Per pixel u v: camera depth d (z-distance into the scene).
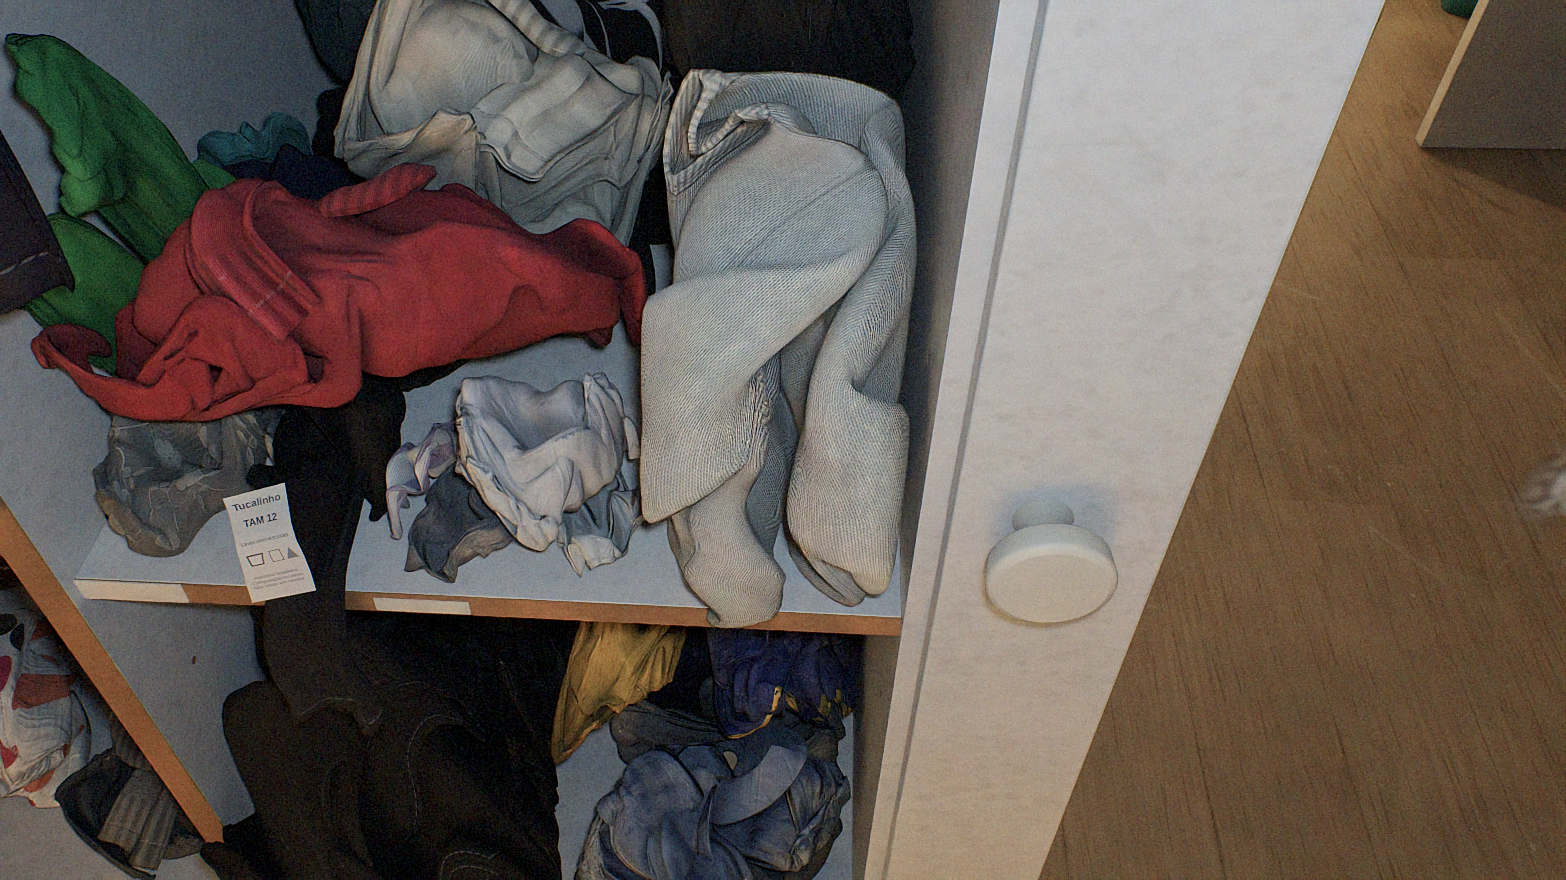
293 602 0.560
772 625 0.583
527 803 0.873
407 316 0.505
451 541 0.597
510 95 0.543
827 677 0.835
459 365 0.676
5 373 0.527
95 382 0.535
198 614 0.704
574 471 0.542
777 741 0.817
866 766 0.790
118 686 0.636
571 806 0.939
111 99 0.497
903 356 0.493
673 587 0.584
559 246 0.557
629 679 0.778
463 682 0.772
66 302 0.534
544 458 0.533
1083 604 0.462
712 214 0.485
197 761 0.711
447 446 0.585
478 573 0.588
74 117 0.474
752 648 0.792
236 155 0.655
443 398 0.669
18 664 0.890
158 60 0.636
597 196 0.605
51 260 0.419
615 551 0.569
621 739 0.901
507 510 0.538
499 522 0.563
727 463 0.473
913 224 0.479
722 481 0.480
